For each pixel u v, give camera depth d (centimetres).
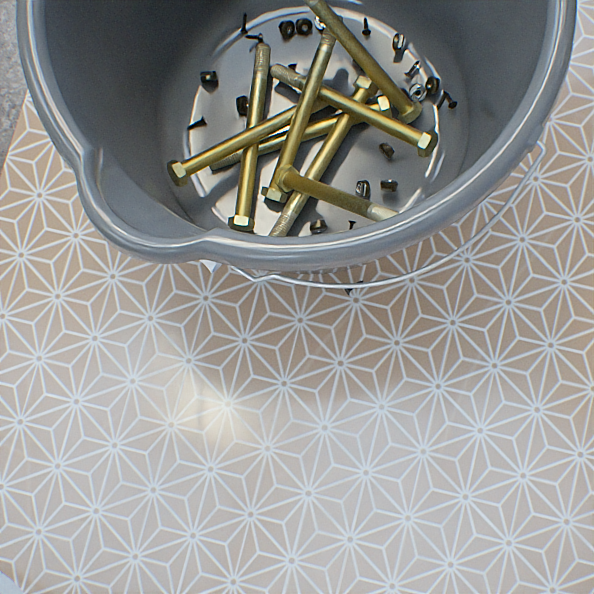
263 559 98.7
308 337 102.4
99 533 99.8
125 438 101.4
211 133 106.2
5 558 99.7
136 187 86.2
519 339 101.5
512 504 98.6
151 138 102.8
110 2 94.0
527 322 101.7
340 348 102.1
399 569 98.0
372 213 92.7
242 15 108.0
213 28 107.5
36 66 82.4
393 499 99.2
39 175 106.7
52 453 101.4
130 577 98.9
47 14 84.5
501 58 93.6
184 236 82.4
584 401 100.1
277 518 99.3
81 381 102.6
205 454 100.7
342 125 103.0
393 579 97.8
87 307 103.9
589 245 102.9
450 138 104.7
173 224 84.5
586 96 105.8
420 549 98.2
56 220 105.8
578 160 104.5
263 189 103.4
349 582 97.9
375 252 79.1
